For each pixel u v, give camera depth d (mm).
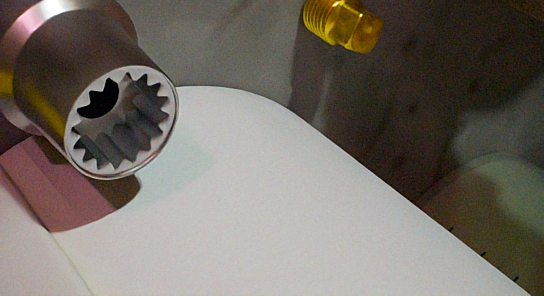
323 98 230
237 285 140
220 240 149
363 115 245
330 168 180
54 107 132
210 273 142
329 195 166
